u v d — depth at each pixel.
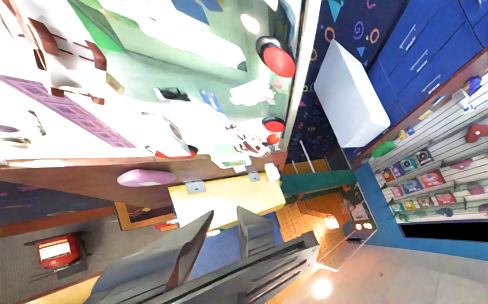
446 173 1.563
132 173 0.545
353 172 2.890
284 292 2.774
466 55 0.929
